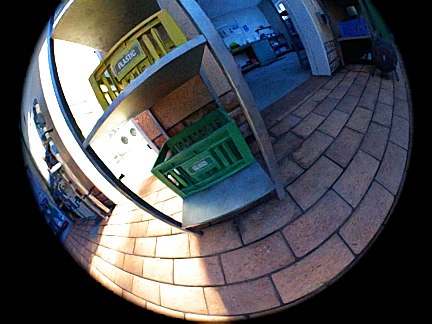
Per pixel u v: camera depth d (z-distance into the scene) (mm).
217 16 3153
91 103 2741
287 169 372
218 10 2811
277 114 718
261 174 300
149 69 123
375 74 247
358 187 126
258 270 121
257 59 3426
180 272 157
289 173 352
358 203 96
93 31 146
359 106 290
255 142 619
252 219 282
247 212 314
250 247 198
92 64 1469
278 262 120
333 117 389
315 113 501
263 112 846
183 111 574
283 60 2471
